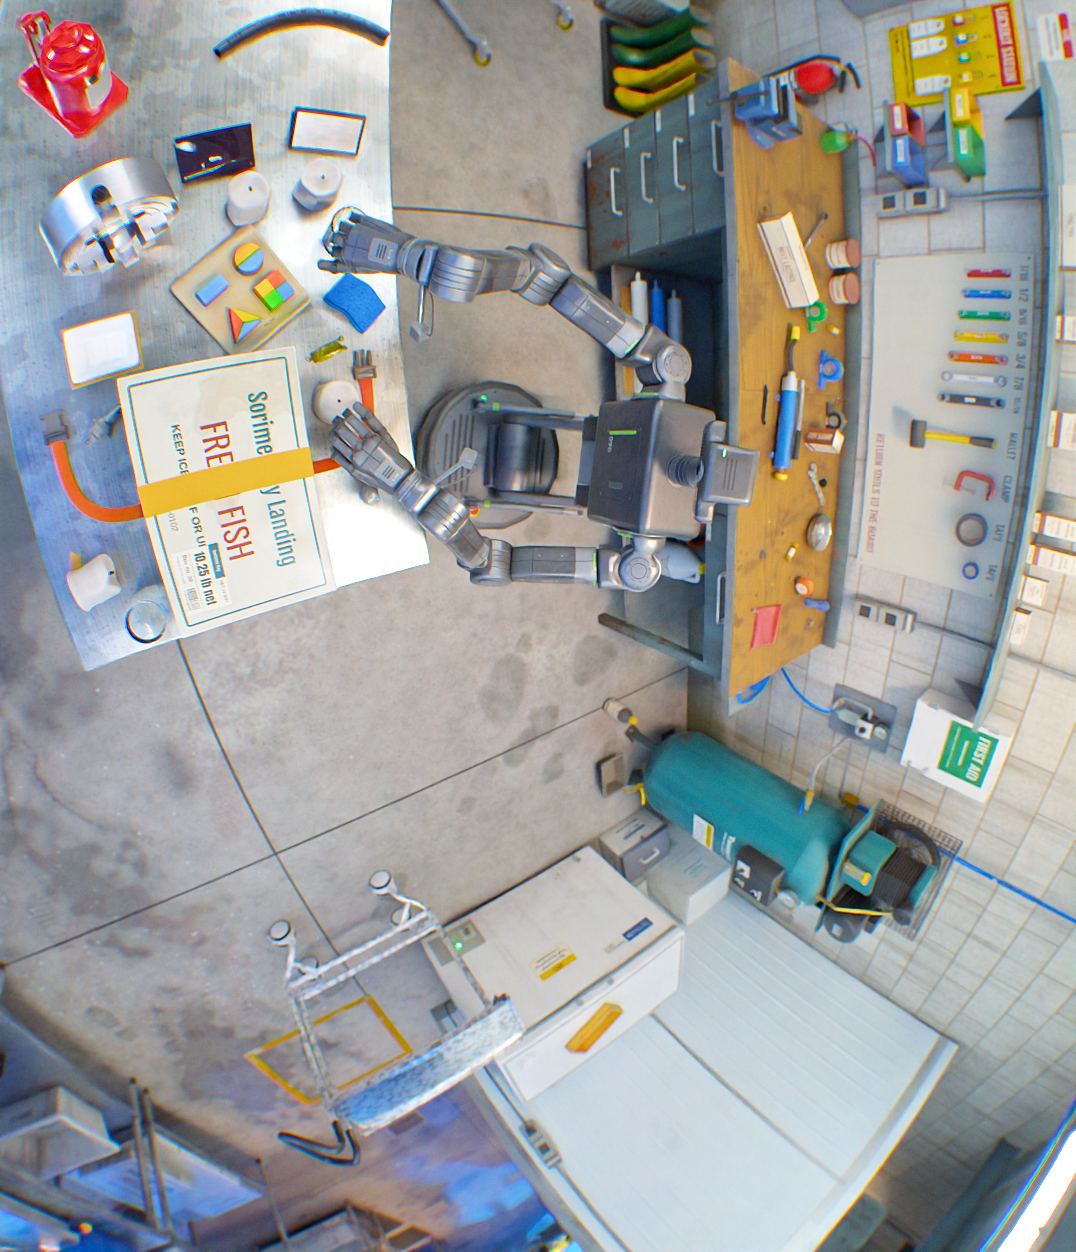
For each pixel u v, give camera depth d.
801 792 2.398
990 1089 2.092
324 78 0.553
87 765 1.256
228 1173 1.686
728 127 1.128
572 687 2.625
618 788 3.011
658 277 1.920
